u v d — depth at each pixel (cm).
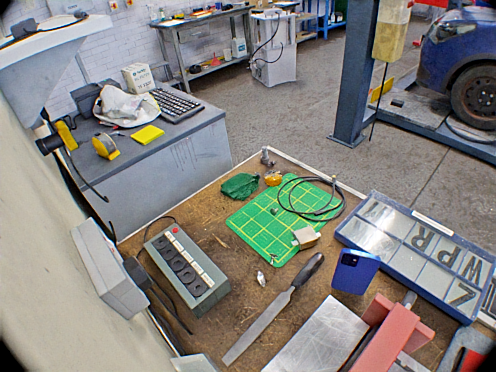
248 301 58.7
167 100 95.0
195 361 46.7
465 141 205.8
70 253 30.9
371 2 155.5
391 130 246.2
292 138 250.2
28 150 44.6
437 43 198.8
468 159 205.7
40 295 15.9
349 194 80.2
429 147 222.1
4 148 28.6
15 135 39.9
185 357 45.7
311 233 67.0
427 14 617.3
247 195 82.0
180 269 59.5
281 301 56.9
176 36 300.7
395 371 37.4
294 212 75.2
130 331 32.7
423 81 228.6
